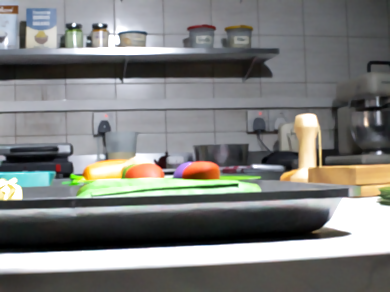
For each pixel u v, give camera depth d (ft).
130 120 9.237
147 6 9.316
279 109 9.594
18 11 9.017
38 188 1.547
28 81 9.018
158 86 9.313
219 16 9.483
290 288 0.892
